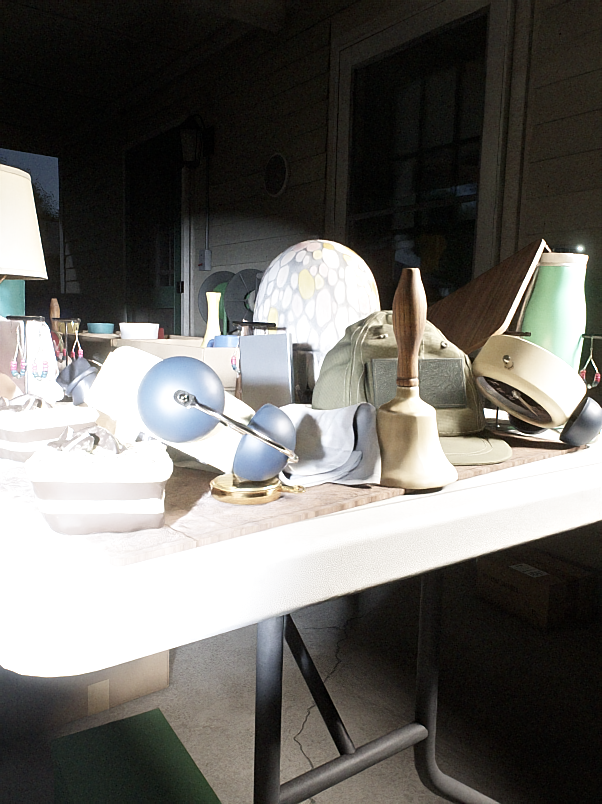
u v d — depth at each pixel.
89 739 1.172
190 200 4.048
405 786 1.248
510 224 2.227
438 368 0.651
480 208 2.297
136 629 0.315
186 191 4.026
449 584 2.218
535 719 1.473
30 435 0.530
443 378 0.650
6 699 1.394
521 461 0.596
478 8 2.265
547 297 0.791
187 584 0.329
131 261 4.741
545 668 1.693
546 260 0.797
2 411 0.545
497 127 2.226
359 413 0.532
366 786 1.245
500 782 1.267
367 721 1.446
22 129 5.670
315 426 0.553
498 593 2.043
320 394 0.681
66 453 0.359
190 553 0.351
